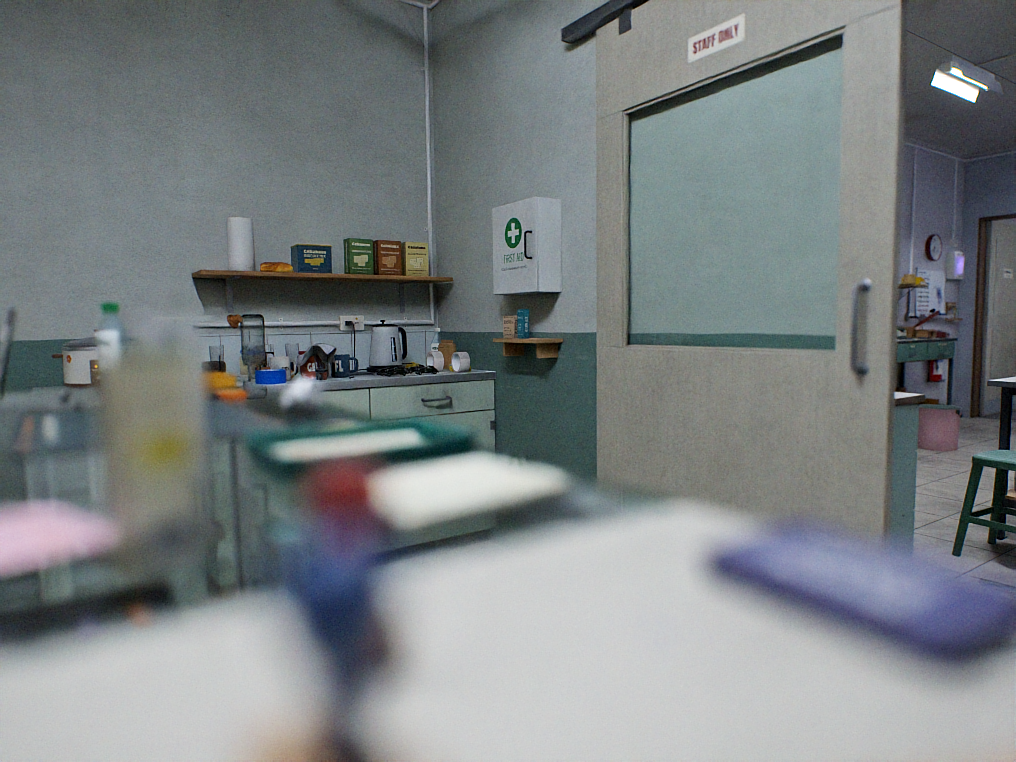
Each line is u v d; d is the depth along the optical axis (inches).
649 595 11.65
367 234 129.06
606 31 90.04
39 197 99.74
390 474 19.55
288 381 104.50
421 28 132.59
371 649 5.74
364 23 126.03
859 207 63.25
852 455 65.24
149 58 106.62
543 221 101.27
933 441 205.94
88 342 92.28
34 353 100.64
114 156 104.82
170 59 108.30
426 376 113.21
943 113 212.63
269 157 117.98
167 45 107.92
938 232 259.05
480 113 120.65
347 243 121.82
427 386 113.88
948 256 263.42
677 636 10.11
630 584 12.15
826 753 7.32
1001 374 278.93
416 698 8.52
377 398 108.90
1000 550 116.84
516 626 10.52
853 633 9.71
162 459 12.90
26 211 98.96
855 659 9.34
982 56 166.10
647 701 8.39
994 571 107.22
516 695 8.57
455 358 119.49
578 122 98.71
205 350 113.69
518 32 109.70
